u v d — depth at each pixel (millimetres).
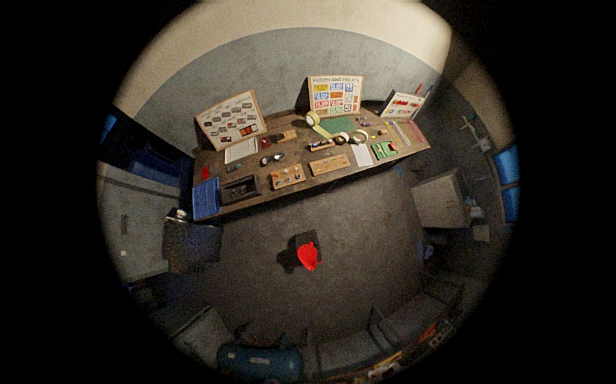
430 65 344
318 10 152
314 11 156
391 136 760
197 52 159
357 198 1512
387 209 1463
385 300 1007
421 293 903
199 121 481
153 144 1904
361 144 720
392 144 697
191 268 865
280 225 1401
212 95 403
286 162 672
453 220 745
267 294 1091
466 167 674
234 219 1400
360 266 1233
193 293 896
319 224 1413
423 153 1429
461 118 548
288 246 1324
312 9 146
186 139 544
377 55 390
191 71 217
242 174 648
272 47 303
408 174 1637
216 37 148
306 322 939
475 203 552
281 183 608
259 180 627
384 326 715
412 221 1394
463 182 714
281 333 833
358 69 509
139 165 517
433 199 1089
